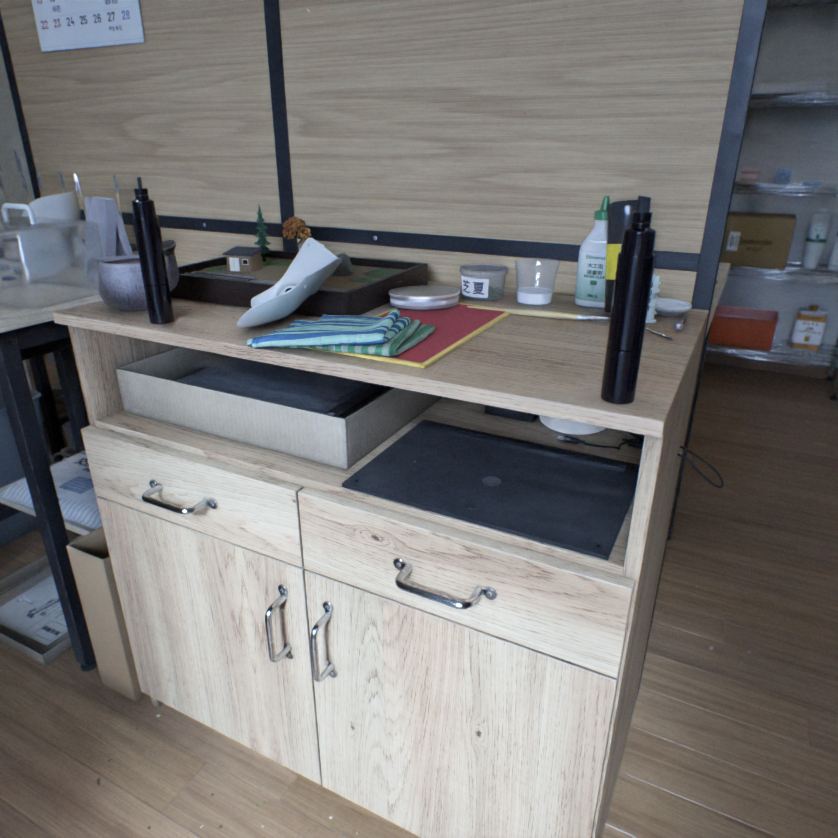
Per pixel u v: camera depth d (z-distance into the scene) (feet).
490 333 2.543
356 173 3.532
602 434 2.952
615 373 1.819
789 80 8.311
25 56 4.381
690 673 4.111
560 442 2.871
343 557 2.525
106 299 2.789
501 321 2.716
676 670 4.134
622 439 2.891
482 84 3.056
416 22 3.096
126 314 2.802
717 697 3.933
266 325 2.642
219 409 2.846
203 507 2.832
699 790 3.366
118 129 4.225
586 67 2.827
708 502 6.079
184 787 3.373
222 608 3.044
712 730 3.711
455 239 3.389
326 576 2.630
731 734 3.687
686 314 2.840
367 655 2.670
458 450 2.756
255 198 3.909
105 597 3.597
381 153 3.421
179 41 3.761
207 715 3.476
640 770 3.472
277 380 3.159
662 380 2.043
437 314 2.782
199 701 3.462
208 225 4.146
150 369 3.271
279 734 3.206
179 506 2.913
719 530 5.638
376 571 2.467
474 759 2.590
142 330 2.601
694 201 2.817
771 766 3.498
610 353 1.814
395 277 3.043
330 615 2.677
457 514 2.279
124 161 4.301
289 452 2.738
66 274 3.807
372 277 3.194
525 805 2.546
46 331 3.442
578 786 2.374
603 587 2.017
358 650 2.686
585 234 3.081
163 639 3.405
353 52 3.295
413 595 2.420
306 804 3.286
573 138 2.954
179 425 3.019
